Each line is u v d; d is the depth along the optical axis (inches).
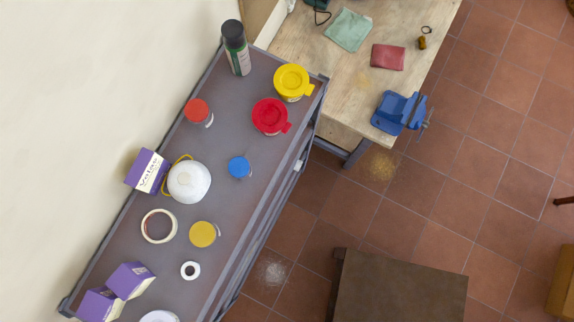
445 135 98.77
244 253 56.40
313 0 66.37
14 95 22.18
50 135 26.55
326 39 66.37
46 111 25.13
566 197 91.30
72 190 32.15
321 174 96.75
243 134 43.74
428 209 94.92
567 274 87.63
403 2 67.81
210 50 44.63
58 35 23.09
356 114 63.61
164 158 43.19
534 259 92.42
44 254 32.77
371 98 64.17
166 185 42.57
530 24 105.13
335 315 73.43
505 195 95.60
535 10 106.00
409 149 98.03
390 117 61.35
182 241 41.33
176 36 36.00
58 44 23.41
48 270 34.57
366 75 65.01
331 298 84.57
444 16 67.24
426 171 96.85
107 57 28.25
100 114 30.76
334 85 64.65
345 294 74.20
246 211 41.97
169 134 43.76
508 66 102.63
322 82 45.00
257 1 49.29
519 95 100.95
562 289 87.22
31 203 28.07
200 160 43.14
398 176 96.60
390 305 73.78
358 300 73.98
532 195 95.59
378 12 67.41
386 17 67.22
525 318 89.71
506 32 104.65
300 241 93.38
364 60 65.57
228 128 43.89
